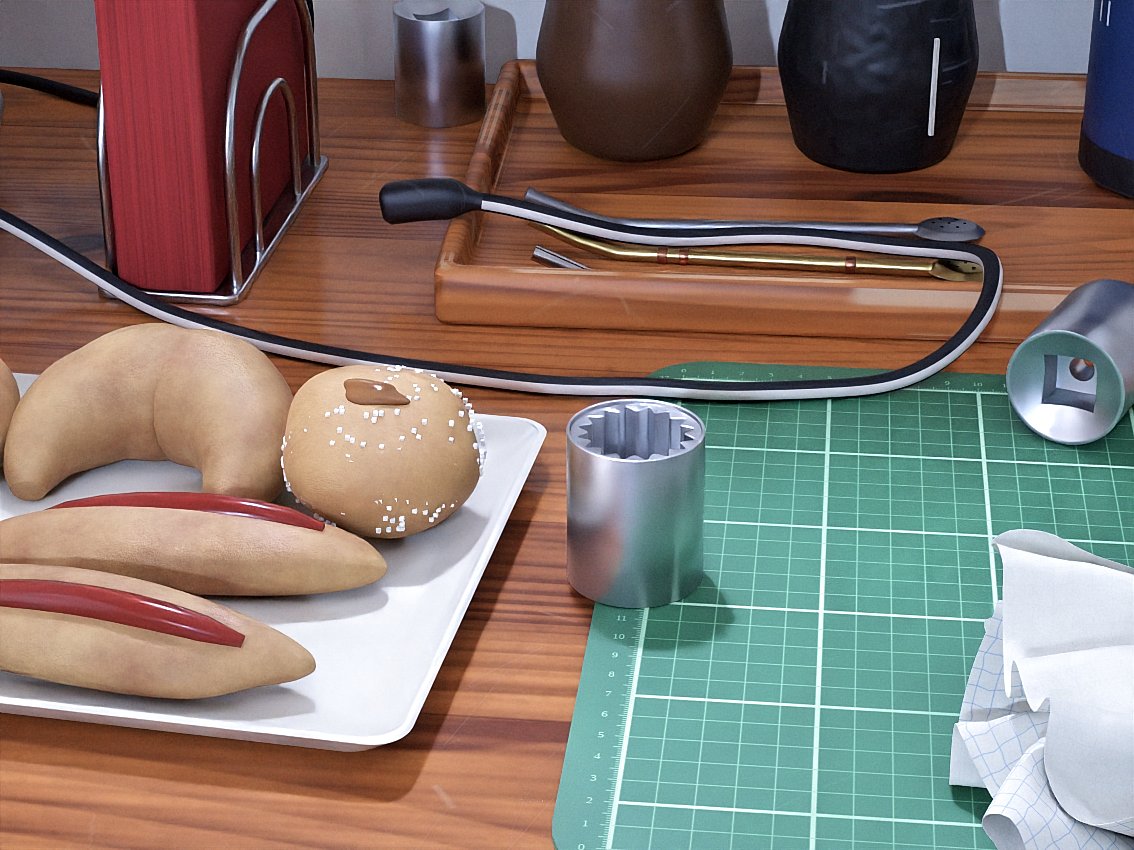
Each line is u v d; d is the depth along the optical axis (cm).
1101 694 59.9
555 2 101.5
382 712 67.0
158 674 66.9
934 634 71.1
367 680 68.9
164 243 91.6
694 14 100.4
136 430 78.3
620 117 101.3
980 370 87.2
